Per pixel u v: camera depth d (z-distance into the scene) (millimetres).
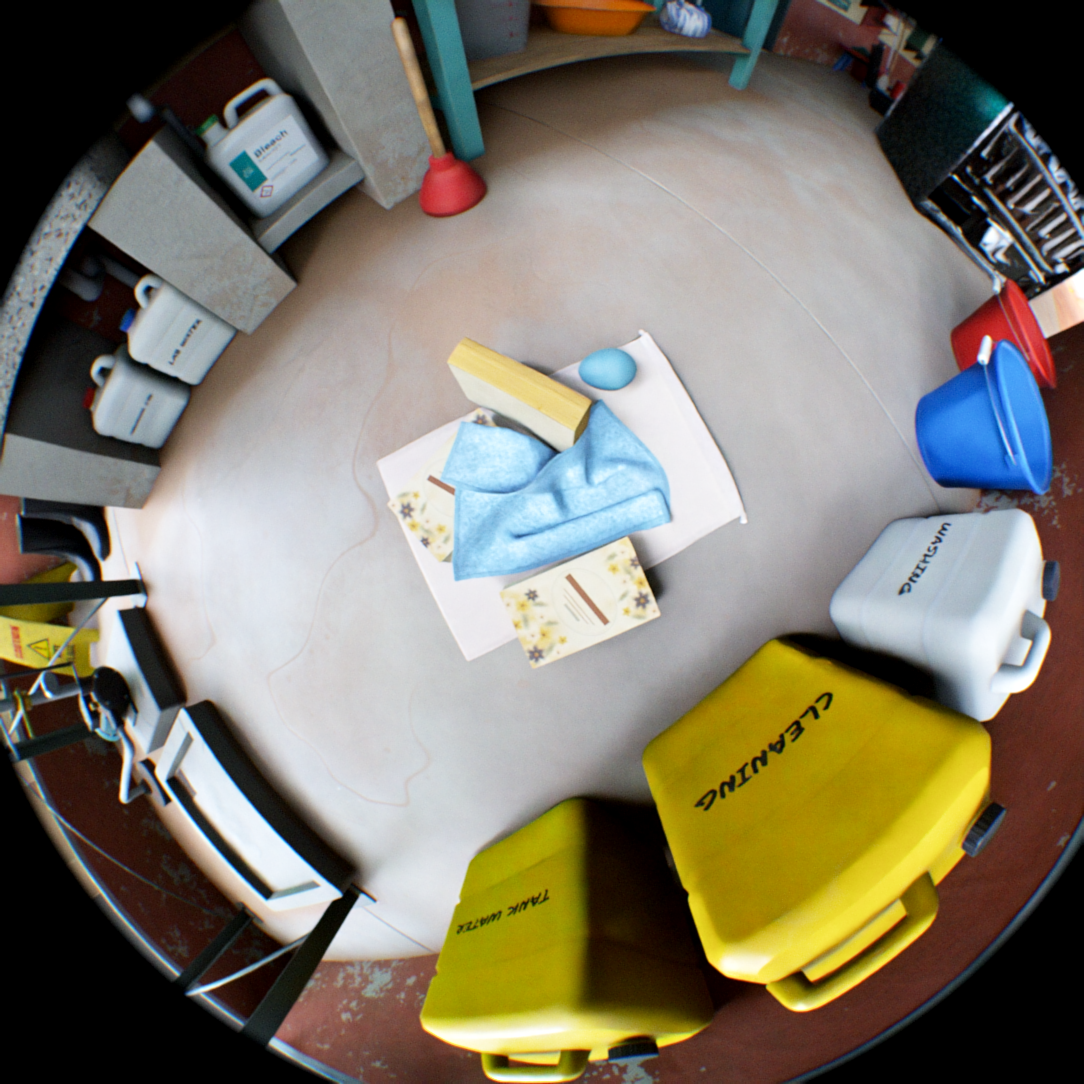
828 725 271
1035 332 296
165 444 519
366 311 527
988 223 342
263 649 498
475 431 460
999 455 309
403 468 507
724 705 434
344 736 491
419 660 499
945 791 117
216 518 510
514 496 470
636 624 458
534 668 498
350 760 488
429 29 182
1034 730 132
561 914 249
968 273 550
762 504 510
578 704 496
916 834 112
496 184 542
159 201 143
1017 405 328
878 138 542
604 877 312
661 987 155
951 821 105
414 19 242
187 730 403
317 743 489
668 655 499
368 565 506
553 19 317
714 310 526
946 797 114
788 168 553
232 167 231
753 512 509
